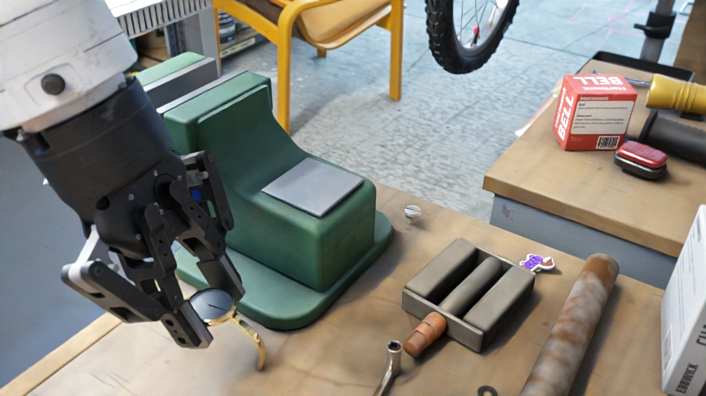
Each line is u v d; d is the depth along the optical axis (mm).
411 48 3270
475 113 2703
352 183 507
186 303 409
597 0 3936
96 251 364
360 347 478
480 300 487
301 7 2249
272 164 527
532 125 700
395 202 629
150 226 382
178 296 401
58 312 1412
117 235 370
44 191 1786
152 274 394
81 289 364
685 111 717
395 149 2452
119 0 1055
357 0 2650
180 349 473
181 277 529
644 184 609
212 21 1241
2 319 1392
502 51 3257
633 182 611
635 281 542
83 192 358
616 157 619
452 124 2621
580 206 578
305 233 473
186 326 412
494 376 458
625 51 3282
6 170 1869
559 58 3195
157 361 464
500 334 490
